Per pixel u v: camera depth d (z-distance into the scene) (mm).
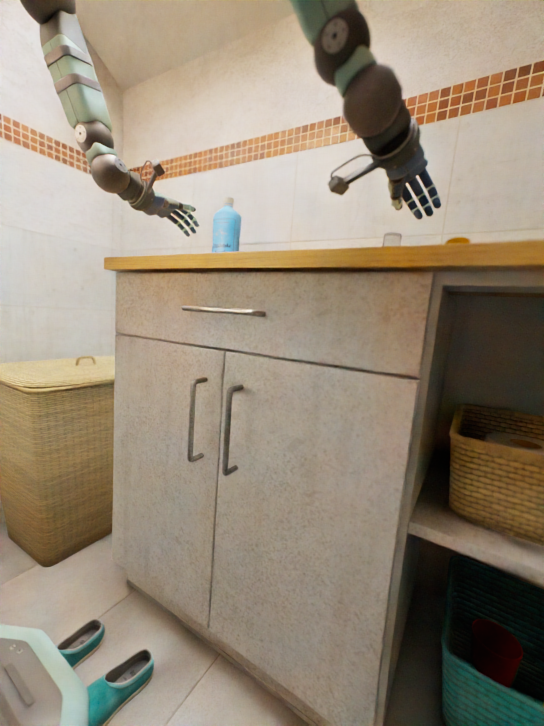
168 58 1152
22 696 464
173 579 768
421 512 533
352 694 553
